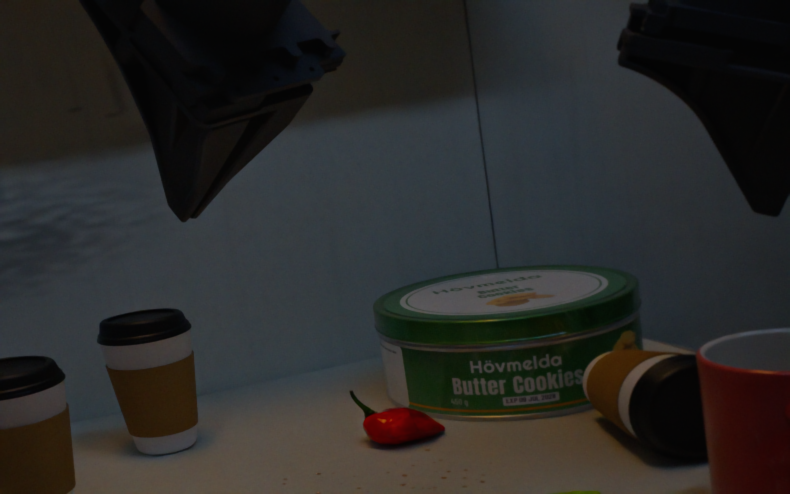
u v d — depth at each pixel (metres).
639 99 0.982
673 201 1.010
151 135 0.467
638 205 1.001
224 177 0.464
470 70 0.934
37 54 0.836
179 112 0.434
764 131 0.537
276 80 0.417
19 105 0.839
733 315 1.049
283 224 0.912
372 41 0.906
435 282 0.876
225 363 0.920
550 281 0.816
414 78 0.921
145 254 0.885
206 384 0.918
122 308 0.888
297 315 0.930
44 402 0.651
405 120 0.926
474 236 0.961
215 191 0.471
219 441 0.783
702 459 0.622
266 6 0.398
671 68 0.543
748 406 0.490
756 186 0.555
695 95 0.535
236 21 0.401
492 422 0.738
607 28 0.962
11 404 0.642
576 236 0.989
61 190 0.859
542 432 0.704
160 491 0.699
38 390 0.646
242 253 0.907
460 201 0.952
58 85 0.844
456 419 0.752
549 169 0.970
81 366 0.887
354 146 0.917
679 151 1.003
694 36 0.554
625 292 0.744
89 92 0.851
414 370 0.768
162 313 0.779
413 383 0.773
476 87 0.938
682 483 0.593
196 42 0.400
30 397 0.645
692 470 0.608
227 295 0.910
